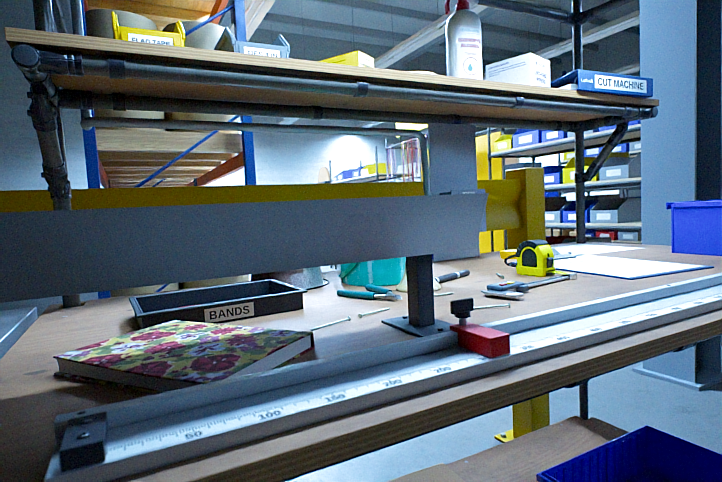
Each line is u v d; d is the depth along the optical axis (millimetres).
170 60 699
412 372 379
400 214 472
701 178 2307
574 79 1167
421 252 506
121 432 299
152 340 494
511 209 1652
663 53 2202
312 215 425
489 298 711
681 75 2140
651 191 2303
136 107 871
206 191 1146
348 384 361
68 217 333
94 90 837
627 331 489
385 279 868
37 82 674
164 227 367
